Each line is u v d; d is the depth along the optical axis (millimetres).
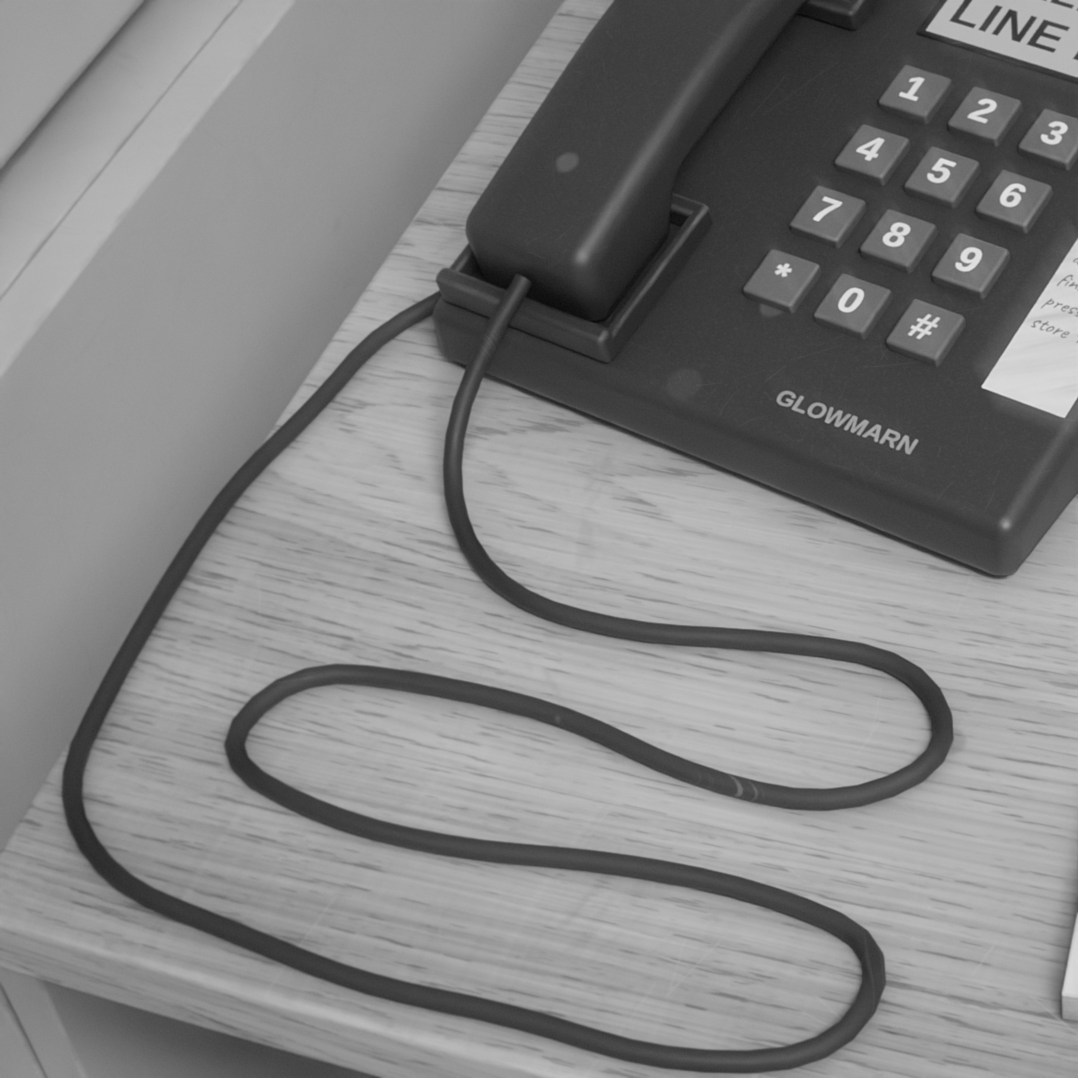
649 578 761
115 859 695
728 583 759
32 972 693
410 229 878
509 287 787
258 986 664
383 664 741
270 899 684
